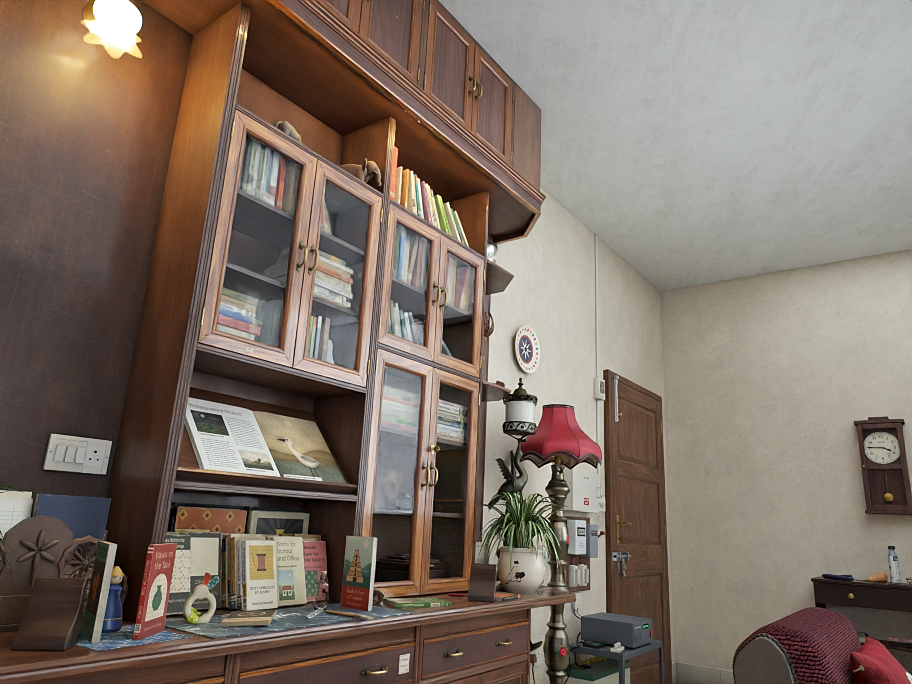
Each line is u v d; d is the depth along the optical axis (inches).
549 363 150.90
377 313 89.20
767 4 100.80
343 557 80.77
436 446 94.96
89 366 67.17
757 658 66.88
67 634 46.45
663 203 163.62
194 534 69.29
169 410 63.80
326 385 81.55
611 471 168.41
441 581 93.29
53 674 42.94
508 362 136.01
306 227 80.54
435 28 100.98
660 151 141.26
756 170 146.77
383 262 91.38
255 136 75.91
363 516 82.47
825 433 183.77
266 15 78.36
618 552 163.87
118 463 67.19
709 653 187.63
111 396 68.61
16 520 56.82
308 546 79.73
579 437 123.02
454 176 112.90
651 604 179.77
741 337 203.98
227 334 69.46
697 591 193.57
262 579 70.74
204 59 78.60
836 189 153.09
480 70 110.83
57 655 44.69
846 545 174.39
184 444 67.82
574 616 145.91
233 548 71.04
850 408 181.62
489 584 88.15
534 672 129.66
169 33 79.54
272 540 75.00
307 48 83.58
